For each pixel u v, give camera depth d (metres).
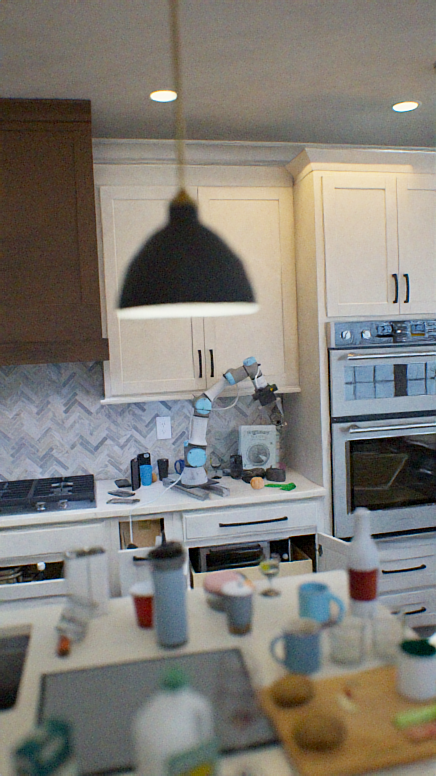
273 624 1.588
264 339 3.202
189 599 1.768
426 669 1.164
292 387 3.262
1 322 2.698
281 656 1.424
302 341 3.186
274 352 3.218
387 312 2.996
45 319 2.736
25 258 2.707
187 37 2.144
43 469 3.320
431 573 3.158
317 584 1.594
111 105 2.740
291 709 1.165
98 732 1.155
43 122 2.671
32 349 2.715
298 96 2.731
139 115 2.881
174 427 3.451
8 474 3.284
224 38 2.164
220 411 3.499
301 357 3.216
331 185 2.891
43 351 2.725
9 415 3.263
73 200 2.731
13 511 2.779
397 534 3.067
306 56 2.332
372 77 2.548
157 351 3.092
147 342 3.079
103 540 2.795
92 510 2.775
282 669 1.366
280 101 2.783
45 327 2.739
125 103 2.725
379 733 1.082
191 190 3.060
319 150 2.830
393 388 3.024
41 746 0.860
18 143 2.665
